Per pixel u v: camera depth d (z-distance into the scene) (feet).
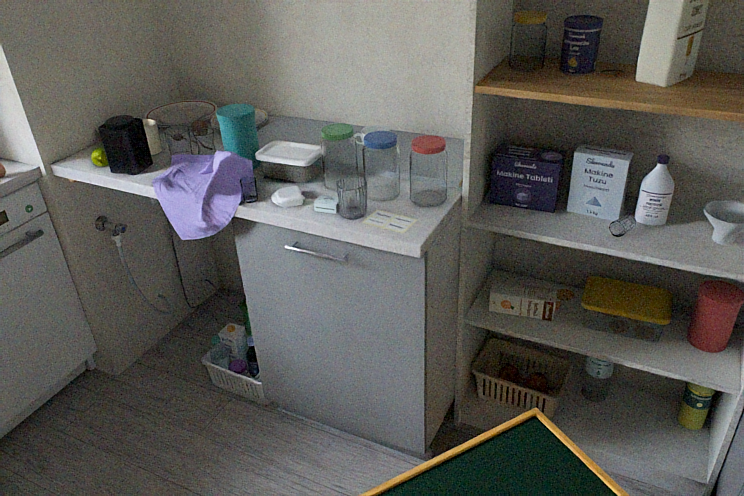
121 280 7.845
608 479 5.031
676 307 6.392
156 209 8.139
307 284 5.883
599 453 6.443
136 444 7.157
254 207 5.595
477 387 7.002
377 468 6.740
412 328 5.560
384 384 6.102
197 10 7.315
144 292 8.252
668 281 6.290
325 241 5.506
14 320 6.792
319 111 7.255
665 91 4.794
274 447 7.038
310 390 6.684
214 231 5.913
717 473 5.912
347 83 6.905
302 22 6.778
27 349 7.014
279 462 6.861
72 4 6.460
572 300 6.559
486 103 5.535
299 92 7.248
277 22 6.916
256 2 6.909
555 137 6.073
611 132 5.812
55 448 7.157
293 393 6.849
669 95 4.716
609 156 5.411
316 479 6.654
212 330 8.830
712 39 5.086
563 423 6.733
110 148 6.176
